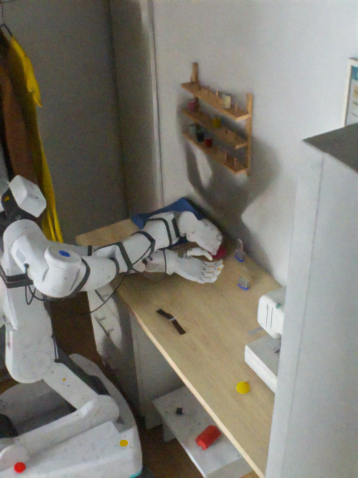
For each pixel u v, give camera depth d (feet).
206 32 6.681
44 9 8.065
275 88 5.934
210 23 6.548
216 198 7.773
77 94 8.982
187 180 8.337
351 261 0.898
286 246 6.703
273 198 6.620
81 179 9.787
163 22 7.458
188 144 7.961
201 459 7.080
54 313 10.422
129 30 8.212
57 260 4.871
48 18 8.159
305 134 5.765
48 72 8.573
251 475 7.772
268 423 5.481
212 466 6.996
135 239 5.984
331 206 0.898
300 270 1.039
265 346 5.932
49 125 9.014
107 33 8.713
